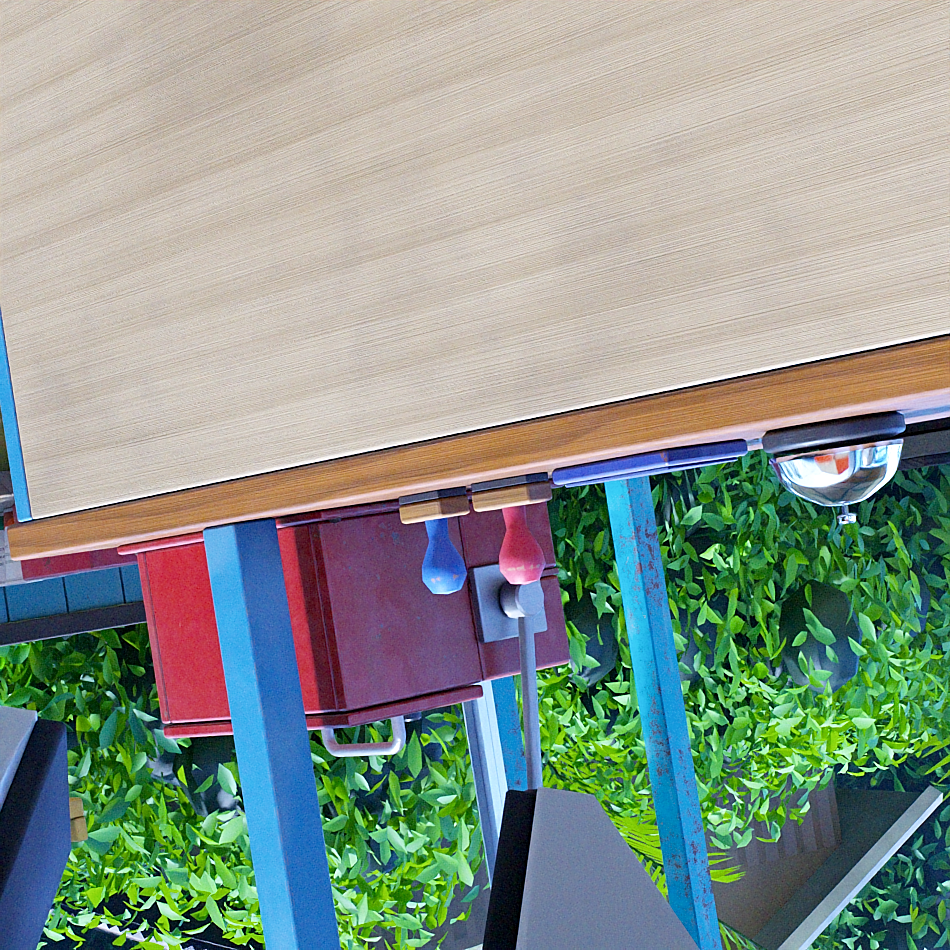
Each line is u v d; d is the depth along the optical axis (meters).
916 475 15.733
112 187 1.637
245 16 1.503
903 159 1.127
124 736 11.798
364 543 1.646
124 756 11.210
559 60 1.295
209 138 1.546
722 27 1.204
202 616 1.736
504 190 1.339
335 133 1.447
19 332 1.749
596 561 13.643
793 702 13.994
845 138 1.152
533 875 0.134
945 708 17.205
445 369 1.393
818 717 13.921
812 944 26.710
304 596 1.640
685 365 1.248
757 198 1.198
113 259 1.645
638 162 1.258
